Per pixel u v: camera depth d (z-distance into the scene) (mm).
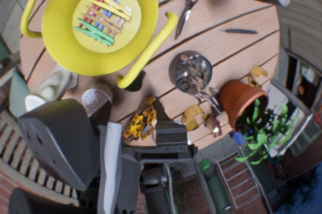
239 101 203
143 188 266
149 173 294
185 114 294
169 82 248
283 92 621
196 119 332
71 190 679
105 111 181
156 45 104
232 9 159
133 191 92
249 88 207
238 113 200
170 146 103
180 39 196
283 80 1297
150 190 260
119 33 171
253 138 172
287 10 431
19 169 373
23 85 360
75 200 606
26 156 450
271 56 233
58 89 141
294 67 1141
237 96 217
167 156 118
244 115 209
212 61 230
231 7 156
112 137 60
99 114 168
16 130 443
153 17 117
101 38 155
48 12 80
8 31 360
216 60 230
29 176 399
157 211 220
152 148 110
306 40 405
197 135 384
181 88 231
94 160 57
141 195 1387
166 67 227
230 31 182
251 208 1405
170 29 97
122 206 75
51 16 89
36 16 105
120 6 129
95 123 159
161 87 253
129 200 83
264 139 145
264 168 3253
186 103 290
